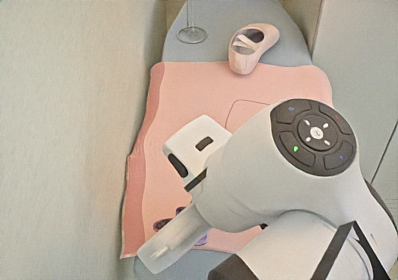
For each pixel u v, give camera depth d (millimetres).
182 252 467
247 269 322
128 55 762
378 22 899
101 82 574
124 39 726
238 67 879
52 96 396
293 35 1015
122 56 710
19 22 327
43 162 376
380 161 1214
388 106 1063
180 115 821
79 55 477
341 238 316
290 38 1006
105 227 600
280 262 322
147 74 993
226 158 380
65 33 431
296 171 313
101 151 576
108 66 613
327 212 342
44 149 378
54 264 404
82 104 489
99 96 564
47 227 386
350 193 331
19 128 328
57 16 408
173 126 802
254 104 846
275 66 929
